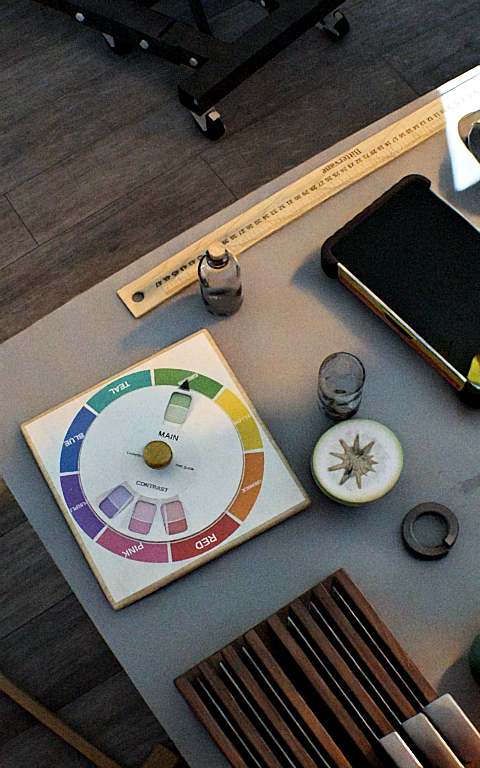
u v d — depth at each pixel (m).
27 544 1.712
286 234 1.006
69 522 0.885
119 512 0.886
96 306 0.983
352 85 2.074
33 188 2.000
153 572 0.864
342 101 2.058
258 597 0.866
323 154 1.044
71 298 1.896
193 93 1.895
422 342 0.918
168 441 0.907
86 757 1.566
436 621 0.852
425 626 0.851
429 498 0.895
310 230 1.007
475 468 0.905
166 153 2.020
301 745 0.745
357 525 0.888
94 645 1.641
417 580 0.867
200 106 1.913
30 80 2.116
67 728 1.527
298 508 0.883
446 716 0.691
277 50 1.988
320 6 1.992
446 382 0.938
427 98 1.070
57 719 1.534
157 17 1.981
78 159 2.023
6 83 2.117
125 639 0.856
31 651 1.639
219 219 1.016
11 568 1.696
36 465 0.921
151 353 0.961
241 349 0.959
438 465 0.907
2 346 0.970
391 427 0.923
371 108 2.048
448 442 0.915
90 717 1.593
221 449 0.903
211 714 0.758
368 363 0.949
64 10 2.062
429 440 0.917
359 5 2.169
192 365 0.938
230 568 0.877
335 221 1.011
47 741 1.578
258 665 0.832
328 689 0.761
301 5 1.980
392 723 0.791
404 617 0.855
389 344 0.955
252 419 0.916
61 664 1.629
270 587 0.870
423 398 0.933
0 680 1.560
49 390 0.949
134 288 0.983
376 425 0.879
